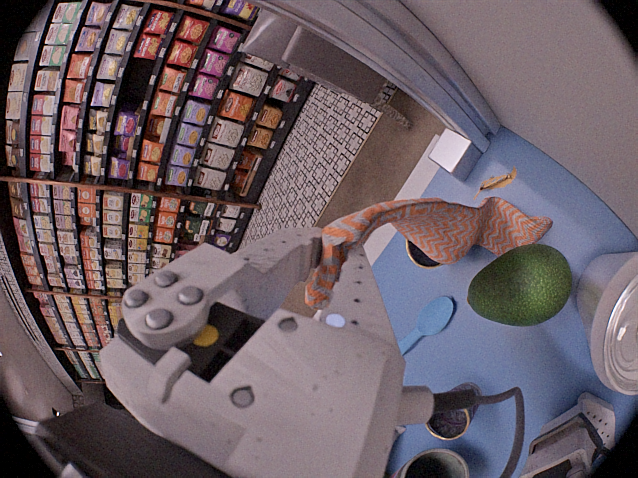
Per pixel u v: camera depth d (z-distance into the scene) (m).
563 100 0.086
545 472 0.070
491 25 0.077
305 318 0.060
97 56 0.918
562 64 0.061
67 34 0.666
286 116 1.921
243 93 2.004
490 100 0.181
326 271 0.110
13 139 0.779
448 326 0.263
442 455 0.200
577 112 0.083
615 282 0.060
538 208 0.197
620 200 0.104
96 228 1.657
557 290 0.138
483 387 0.217
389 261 0.335
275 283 0.093
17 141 0.817
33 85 0.733
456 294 0.261
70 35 0.680
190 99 1.587
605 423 0.084
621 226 0.124
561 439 0.087
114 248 1.893
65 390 2.356
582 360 0.139
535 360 0.180
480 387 0.219
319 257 0.123
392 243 0.334
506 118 0.194
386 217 0.117
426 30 0.123
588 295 0.095
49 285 1.693
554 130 0.129
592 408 0.104
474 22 0.084
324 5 0.095
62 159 1.259
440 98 0.167
